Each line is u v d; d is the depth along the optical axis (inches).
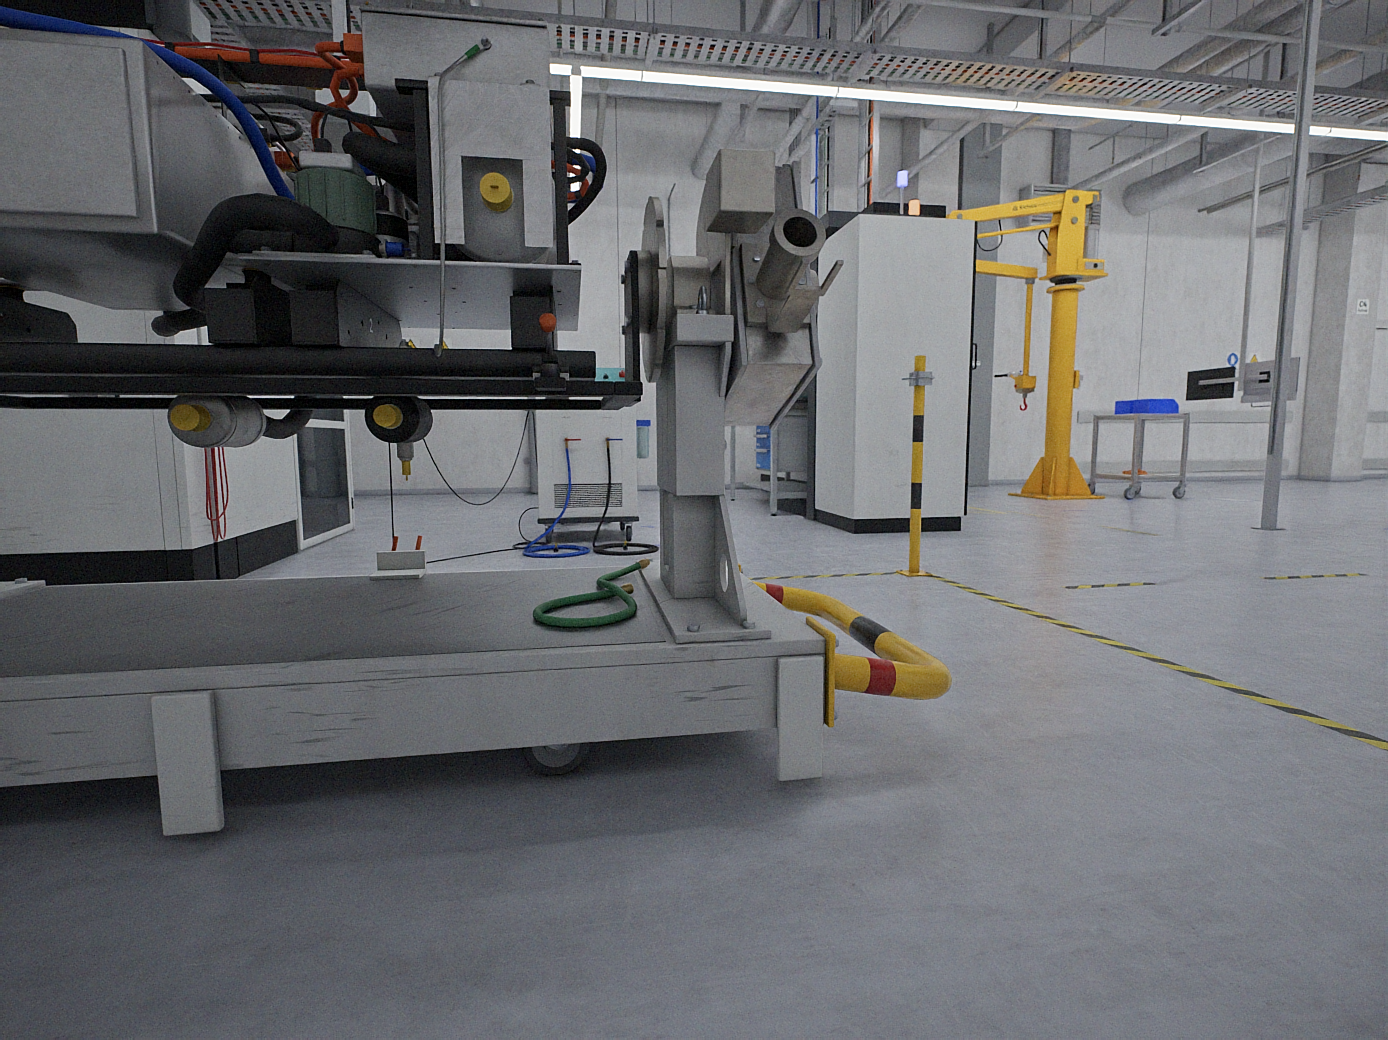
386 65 44.26
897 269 175.36
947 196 329.65
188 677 42.21
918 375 121.76
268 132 56.10
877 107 224.73
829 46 189.55
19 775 41.23
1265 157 293.66
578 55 222.61
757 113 328.29
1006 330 360.78
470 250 47.28
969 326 180.16
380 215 50.31
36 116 39.51
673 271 57.14
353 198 44.93
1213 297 378.83
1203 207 372.13
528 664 45.56
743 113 249.98
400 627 52.02
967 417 183.02
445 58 44.78
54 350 45.36
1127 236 366.55
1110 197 362.61
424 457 319.71
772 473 223.56
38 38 39.53
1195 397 299.69
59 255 46.20
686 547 57.99
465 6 173.68
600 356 328.05
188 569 112.03
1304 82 173.62
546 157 44.89
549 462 163.03
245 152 53.24
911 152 332.54
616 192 321.47
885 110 252.50
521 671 45.62
